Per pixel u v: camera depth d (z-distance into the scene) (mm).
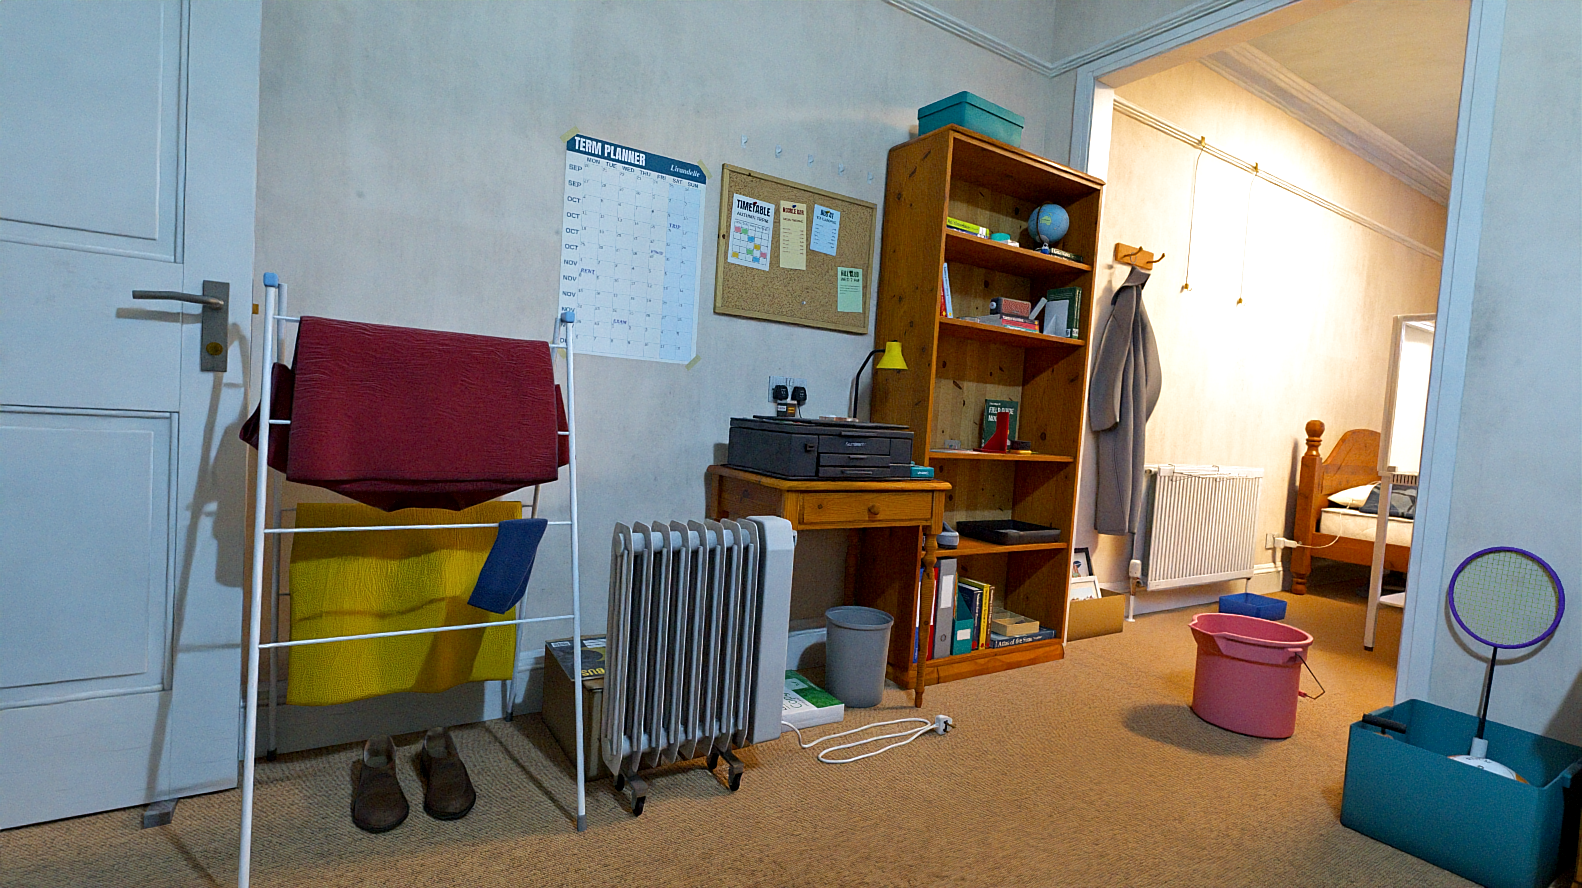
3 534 1346
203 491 1494
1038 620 2926
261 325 1668
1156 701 2457
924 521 2200
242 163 1486
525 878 1347
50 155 1340
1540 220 1793
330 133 1710
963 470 2882
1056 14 2996
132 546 1444
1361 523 4171
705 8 2185
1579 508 1724
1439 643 1929
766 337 2387
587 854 1430
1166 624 3469
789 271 2398
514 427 1572
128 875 1285
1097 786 1842
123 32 1380
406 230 1810
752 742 1726
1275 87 3916
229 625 1534
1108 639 3153
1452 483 1911
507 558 1532
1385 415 3207
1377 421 5070
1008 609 3052
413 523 1650
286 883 1291
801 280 2426
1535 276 1798
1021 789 1801
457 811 1510
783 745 1951
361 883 1304
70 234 1367
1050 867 1489
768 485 1970
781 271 2382
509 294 1951
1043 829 1628
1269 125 3986
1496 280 1857
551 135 1977
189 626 1498
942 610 2497
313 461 1360
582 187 2030
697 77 2189
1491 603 1826
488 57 1879
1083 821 1673
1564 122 1763
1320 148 4319
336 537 1569
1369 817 1685
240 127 1480
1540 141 1797
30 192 1330
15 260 1323
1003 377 2964
